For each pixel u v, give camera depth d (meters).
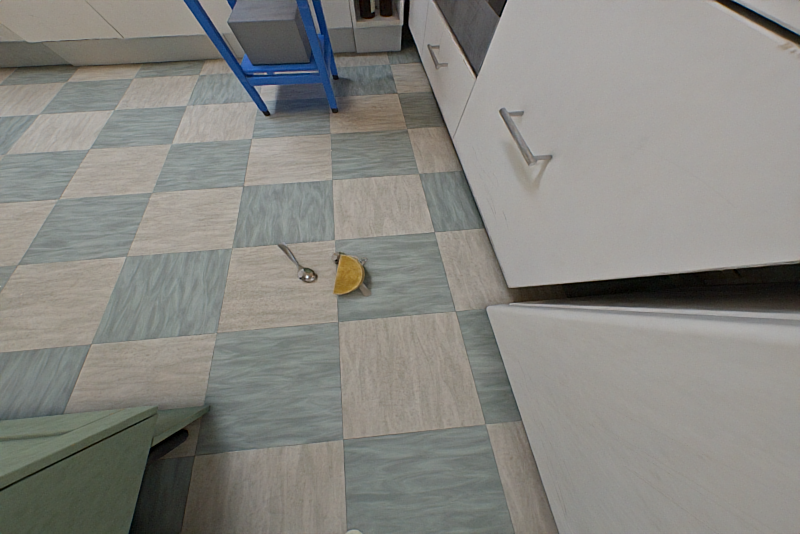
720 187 0.134
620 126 0.182
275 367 0.423
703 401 0.132
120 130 0.719
